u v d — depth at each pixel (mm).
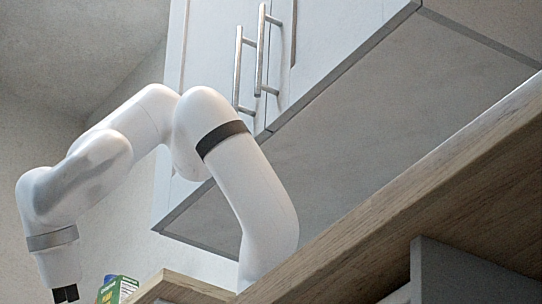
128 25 3829
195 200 2614
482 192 1388
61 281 2151
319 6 2387
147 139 2219
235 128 2109
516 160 1340
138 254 3582
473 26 2171
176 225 2683
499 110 1331
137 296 2994
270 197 2063
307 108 2355
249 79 2518
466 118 2357
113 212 3807
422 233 1457
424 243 1455
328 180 2531
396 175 2507
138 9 3771
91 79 4037
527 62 2226
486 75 2259
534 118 1284
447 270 1458
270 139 2434
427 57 2228
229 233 2698
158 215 2687
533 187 1377
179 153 2196
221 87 2630
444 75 2264
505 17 2221
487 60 2227
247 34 2600
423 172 1410
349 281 1547
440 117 2358
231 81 2600
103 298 3317
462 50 2209
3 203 3951
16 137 4057
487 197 1395
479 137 1345
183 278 2942
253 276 2125
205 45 2751
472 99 2313
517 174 1359
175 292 2955
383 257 1501
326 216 2631
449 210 1418
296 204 2602
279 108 2386
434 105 2331
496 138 1322
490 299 1475
